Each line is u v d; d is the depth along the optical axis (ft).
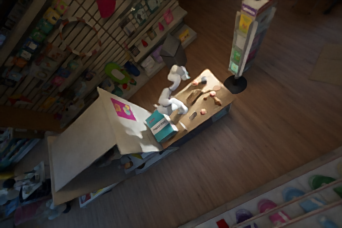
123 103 5.477
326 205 3.434
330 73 6.042
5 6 7.196
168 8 8.069
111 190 10.076
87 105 11.848
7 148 15.400
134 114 5.708
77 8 6.398
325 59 6.229
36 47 6.483
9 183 8.760
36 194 12.297
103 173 6.278
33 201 13.285
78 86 9.363
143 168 8.062
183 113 5.758
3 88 7.521
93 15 6.956
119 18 7.629
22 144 15.832
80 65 7.994
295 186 4.967
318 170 4.799
